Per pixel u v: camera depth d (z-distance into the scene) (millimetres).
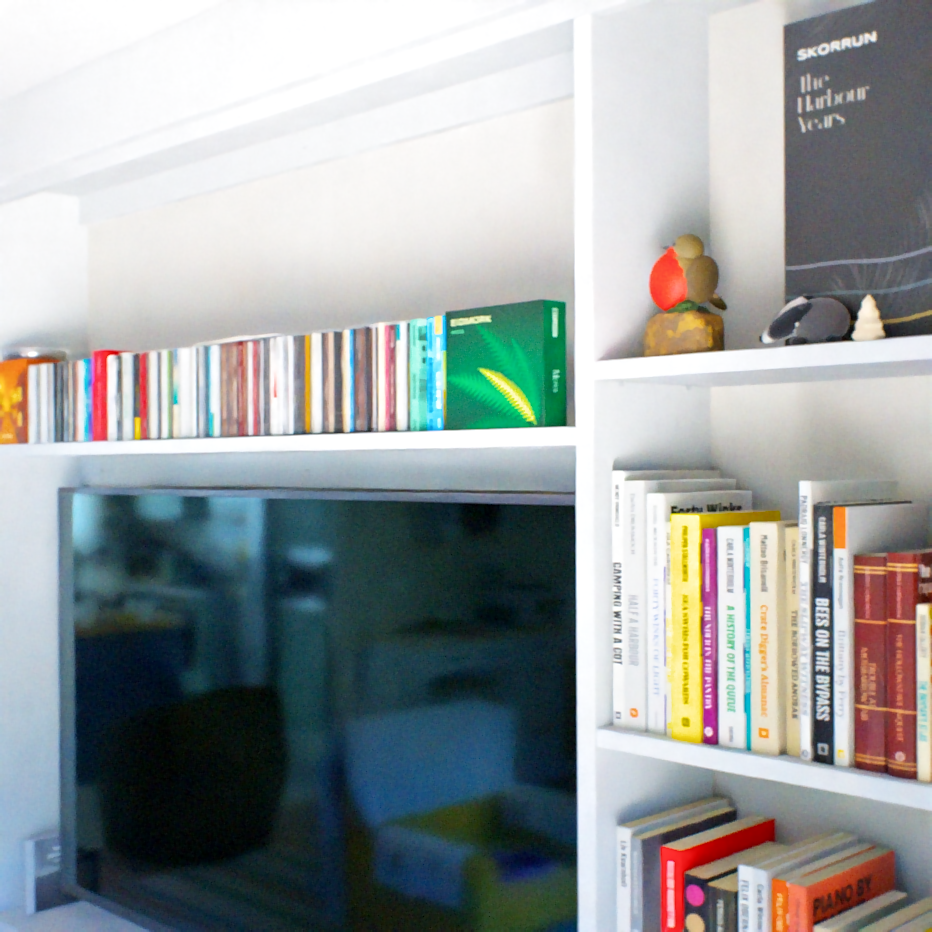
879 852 1232
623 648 1274
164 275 2172
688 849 1235
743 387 1383
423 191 1729
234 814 1846
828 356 1099
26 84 2031
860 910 1163
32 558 2276
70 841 2177
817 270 1145
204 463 2061
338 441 1554
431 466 1695
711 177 1410
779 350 1132
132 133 1834
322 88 1568
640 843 1255
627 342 1314
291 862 1754
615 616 1280
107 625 2089
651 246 1341
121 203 2233
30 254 2275
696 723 1208
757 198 1370
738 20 1385
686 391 1382
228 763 1856
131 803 2041
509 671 1470
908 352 1049
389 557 1612
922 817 1246
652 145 1343
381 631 1623
